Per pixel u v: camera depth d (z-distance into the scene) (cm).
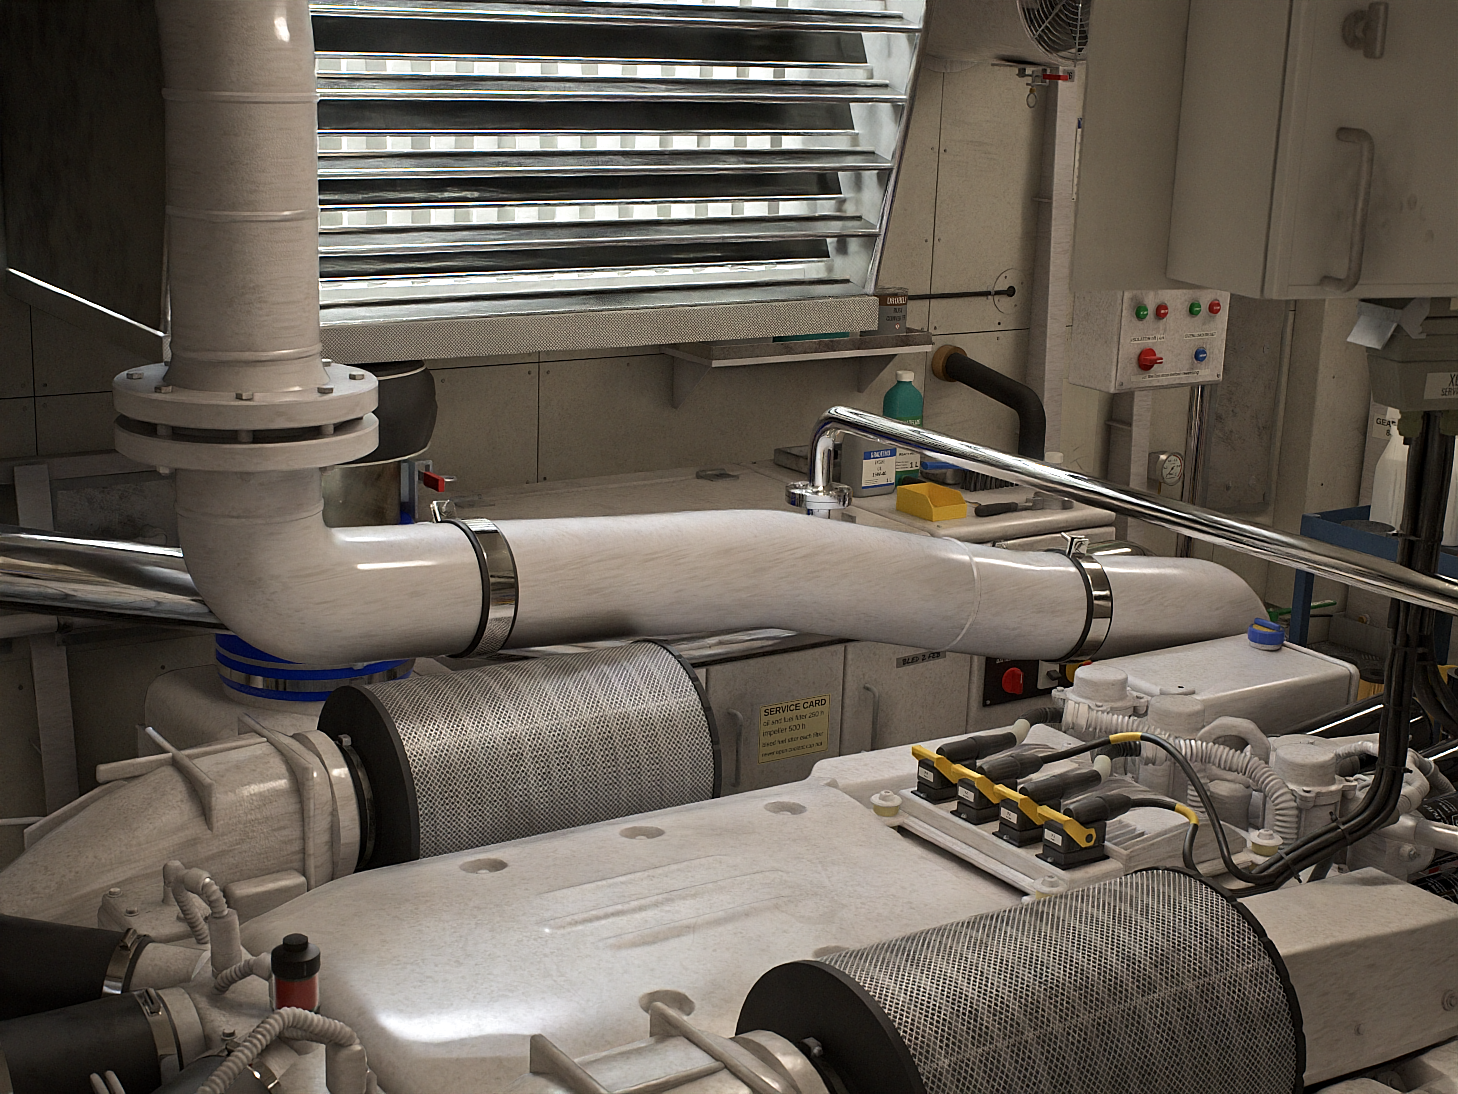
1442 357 177.9
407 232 354.7
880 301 498.2
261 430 261.1
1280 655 364.7
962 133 524.4
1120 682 324.1
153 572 287.9
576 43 367.3
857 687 424.2
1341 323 603.1
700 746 294.6
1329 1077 251.0
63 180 365.9
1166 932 209.1
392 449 353.9
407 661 371.6
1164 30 168.2
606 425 485.8
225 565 268.6
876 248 403.5
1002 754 300.8
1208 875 275.7
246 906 260.0
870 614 334.6
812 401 517.5
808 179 409.1
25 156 383.7
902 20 389.1
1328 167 158.9
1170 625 369.7
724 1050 188.0
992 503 453.5
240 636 277.8
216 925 218.8
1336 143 158.6
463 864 255.7
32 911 242.5
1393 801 269.4
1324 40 156.0
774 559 321.6
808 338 491.2
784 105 399.2
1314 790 290.0
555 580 297.2
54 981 220.0
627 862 255.1
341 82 334.1
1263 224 160.6
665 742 291.5
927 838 284.8
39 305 385.2
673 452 498.0
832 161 391.7
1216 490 603.2
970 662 441.5
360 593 278.5
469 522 294.6
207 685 374.3
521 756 279.4
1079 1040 195.8
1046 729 326.0
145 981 220.3
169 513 428.5
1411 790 281.1
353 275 362.7
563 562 298.6
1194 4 167.6
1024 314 549.8
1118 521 578.6
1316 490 613.9
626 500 443.8
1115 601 362.0
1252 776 288.4
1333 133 158.3
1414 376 177.4
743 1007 206.6
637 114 381.0
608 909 239.8
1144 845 269.4
